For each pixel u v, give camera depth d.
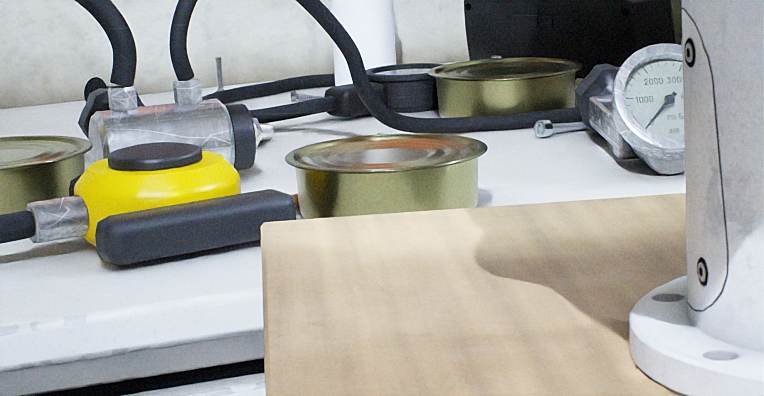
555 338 0.484
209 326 0.687
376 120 1.084
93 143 0.901
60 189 0.848
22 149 0.884
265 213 0.760
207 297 0.687
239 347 0.715
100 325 0.672
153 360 0.702
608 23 1.115
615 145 0.903
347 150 0.826
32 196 0.837
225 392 0.698
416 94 1.099
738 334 0.432
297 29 1.292
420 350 0.480
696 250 0.447
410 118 1.004
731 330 0.434
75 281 0.722
